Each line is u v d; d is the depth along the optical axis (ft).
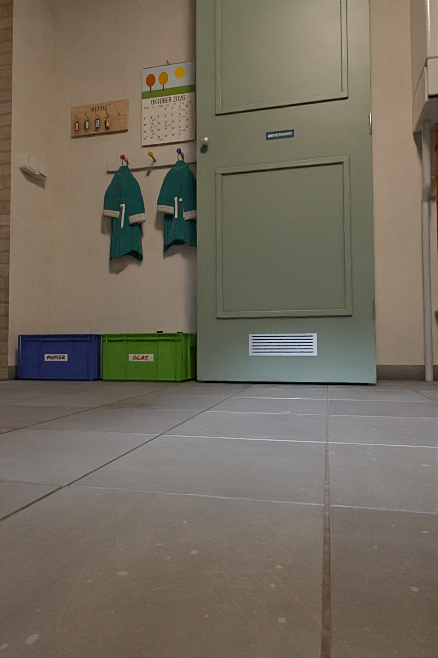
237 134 6.267
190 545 1.195
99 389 5.465
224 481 1.754
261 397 4.544
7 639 0.816
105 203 7.624
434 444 2.379
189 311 7.476
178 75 7.644
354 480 1.757
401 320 6.690
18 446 2.382
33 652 0.780
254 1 6.285
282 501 1.530
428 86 5.708
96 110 7.974
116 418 3.285
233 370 6.148
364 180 5.838
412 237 6.699
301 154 6.045
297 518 1.377
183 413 3.509
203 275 6.303
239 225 6.209
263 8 6.250
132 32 7.929
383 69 6.894
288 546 1.186
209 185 6.334
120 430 2.819
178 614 0.888
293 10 6.149
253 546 1.187
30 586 0.995
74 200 8.070
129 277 7.757
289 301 6.005
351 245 5.845
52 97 8.256
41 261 7.866
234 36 6.334
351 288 5.802
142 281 7.697
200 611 0.898
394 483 1.716
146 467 1.962
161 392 5.086
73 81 8.171
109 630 0.840
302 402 4.135
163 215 7.653
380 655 0.768
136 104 7.855
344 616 0.879
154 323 7.615
